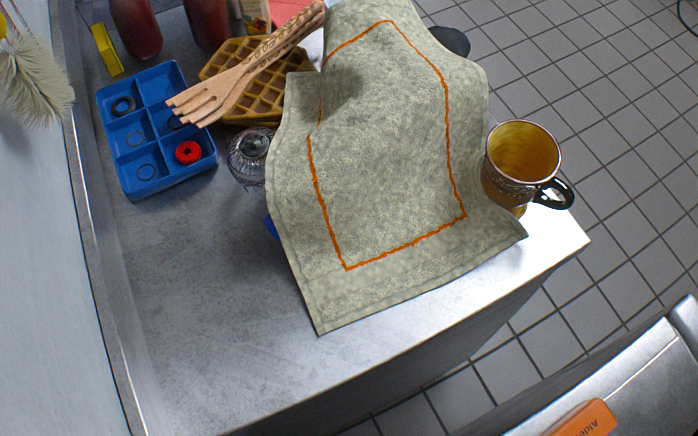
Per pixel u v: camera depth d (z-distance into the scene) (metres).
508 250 0.643
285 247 0.628
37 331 0.364
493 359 1.310
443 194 0.669
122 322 0.538
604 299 1.381
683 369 0.504
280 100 0.788
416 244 0.641
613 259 1.459
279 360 0.573
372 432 1.211
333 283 0.626
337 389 0.570
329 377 0.558
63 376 0.369
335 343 0.583
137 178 0.743
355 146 0.599
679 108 1.804
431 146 0.641
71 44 0.869
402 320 0.596
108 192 0.733
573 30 2.104
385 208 0.647
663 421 0.463
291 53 0.844
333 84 0.709
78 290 0.501
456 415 1.221
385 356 0.569
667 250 1.451
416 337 0.581
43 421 0.295
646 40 2.045
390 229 0.650
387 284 0.622
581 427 0.454
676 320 0.558
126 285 0.624
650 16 2.141
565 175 1.668
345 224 0.626
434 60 0.648
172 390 0.552
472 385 1.270
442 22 2.173
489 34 2.113
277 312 0.612
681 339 0.545
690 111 1.790
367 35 0.712
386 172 0.626
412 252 0.640
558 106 1.855
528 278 0.616
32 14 0.740
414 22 0.742
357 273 0.632
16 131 0.506
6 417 0.251
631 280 1.407
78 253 0.553
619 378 0.517
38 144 0.564
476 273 0.627
